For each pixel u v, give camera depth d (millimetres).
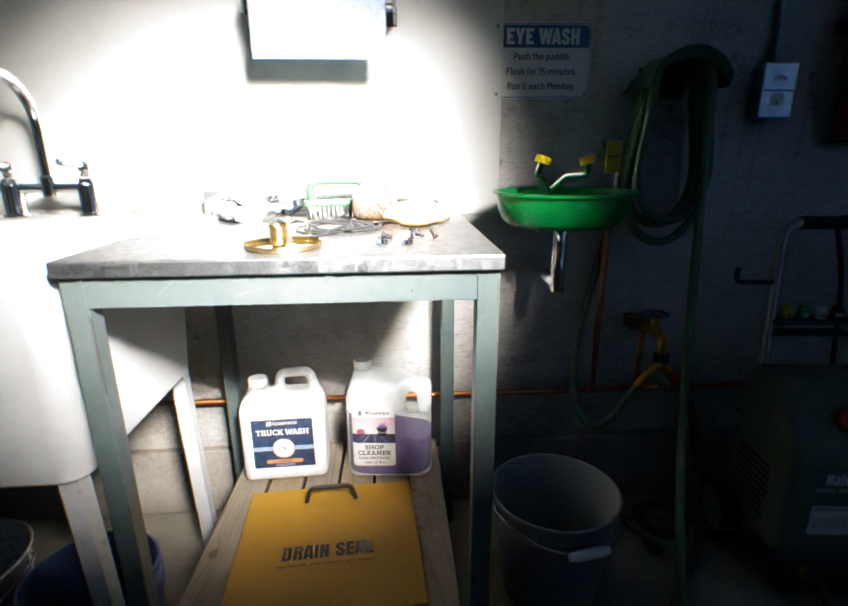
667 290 1440
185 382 1191
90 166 1135
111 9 1159
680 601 1118
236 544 1050
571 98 1275
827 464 1129
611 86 1276
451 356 1329
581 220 1000
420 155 1291
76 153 1240
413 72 1235
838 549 1191
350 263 682
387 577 957
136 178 1265
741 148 1339
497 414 1519
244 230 928
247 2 1050
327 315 1400
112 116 1222
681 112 1304
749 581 1264
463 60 1234
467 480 1549
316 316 1399
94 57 1184
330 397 1419
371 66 1225
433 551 1028
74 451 767
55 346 711
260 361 1426
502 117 1281
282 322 1398
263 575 963
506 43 1230
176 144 1248
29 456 751
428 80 1242
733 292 1454
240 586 939
